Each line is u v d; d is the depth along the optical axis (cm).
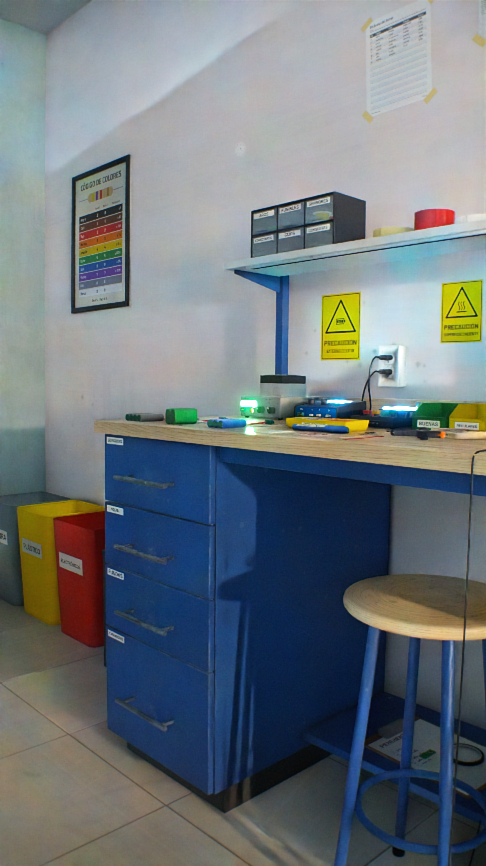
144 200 278.1
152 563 165.4
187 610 156.4
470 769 156.0
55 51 326.2
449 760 112.8
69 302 323.6
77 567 260.8
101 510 293.1
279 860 142.8
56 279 331.8
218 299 248.2
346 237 182.1
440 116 181.5
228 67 239.6
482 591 127.7
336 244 173.5
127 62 283.4
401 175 191.1
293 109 218.7
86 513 284.3
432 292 185.9
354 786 125.7
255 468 157.8
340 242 180.5
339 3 203.6
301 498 169.3
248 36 231.9
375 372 200.5
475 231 146.7
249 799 164.4
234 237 240.9
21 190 329.0
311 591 174.0
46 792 165.9
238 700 158.4
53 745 188.3
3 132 320.8
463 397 180.6
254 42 230.0
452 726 113.2
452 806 105.0
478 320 176.4
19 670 237.8
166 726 164.3
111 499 177.2
